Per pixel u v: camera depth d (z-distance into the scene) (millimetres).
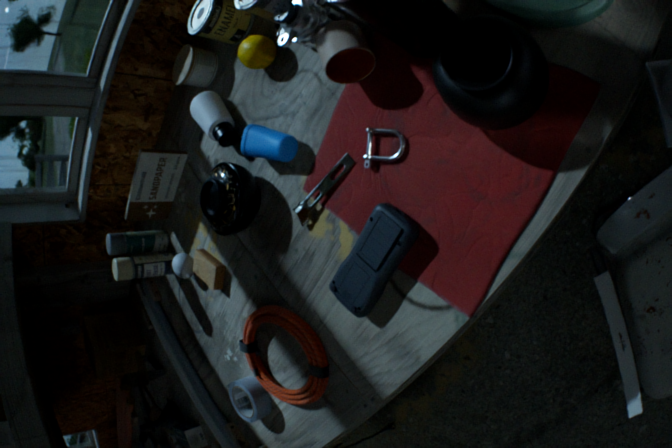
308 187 639
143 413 1452
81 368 1525
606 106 324
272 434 767
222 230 695
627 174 993
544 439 1188
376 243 510
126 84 887
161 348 1172
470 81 352
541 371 1232
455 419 1487
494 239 435
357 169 570
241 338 807
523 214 408
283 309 681
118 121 950
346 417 612
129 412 1624
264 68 712
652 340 648
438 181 483
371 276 523
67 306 1233
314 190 619
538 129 386
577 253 1148
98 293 1254
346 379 607
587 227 1118
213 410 905
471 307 458
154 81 949
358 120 564
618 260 632
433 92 477
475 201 450
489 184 436
